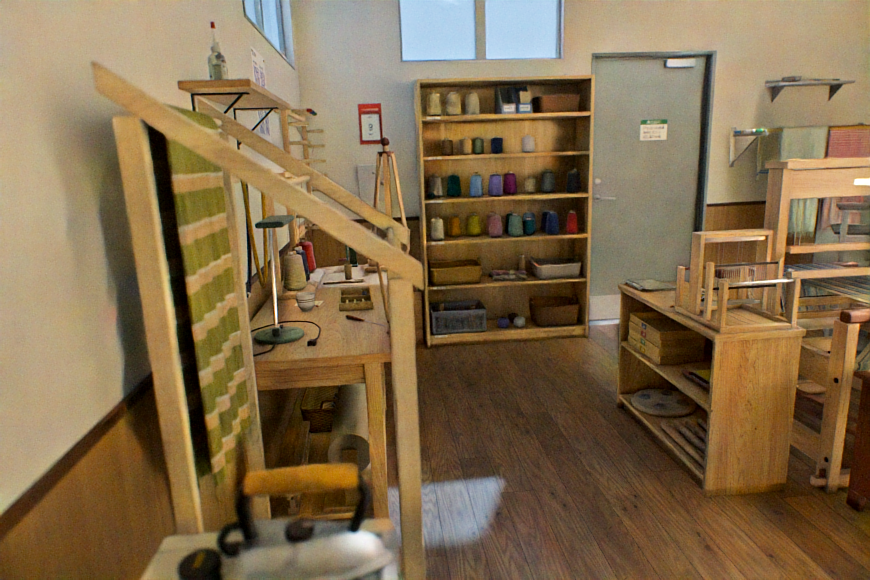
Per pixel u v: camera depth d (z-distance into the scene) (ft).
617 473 8.249
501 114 13.017
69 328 3.102
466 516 7.391
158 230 3.125
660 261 15.368
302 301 7.216
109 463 3.454
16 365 2.643
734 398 7.325
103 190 3.573
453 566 6.501
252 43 8.332
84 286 3.281
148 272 3.137
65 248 3.107
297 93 12.959
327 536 2.452
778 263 7.379
